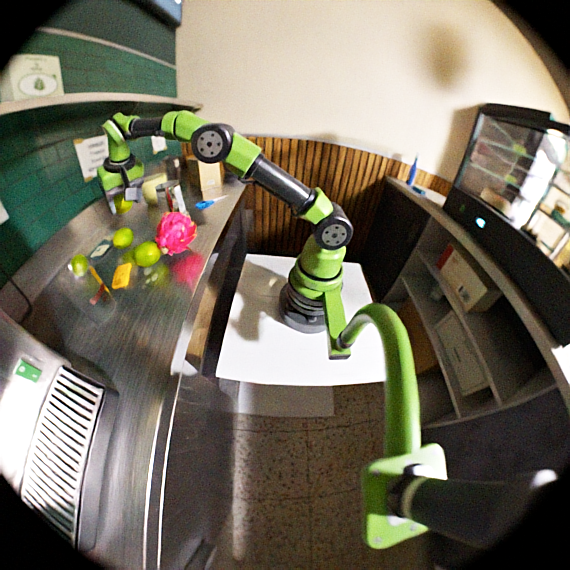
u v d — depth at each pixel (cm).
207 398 35.4
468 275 61.9
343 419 82.1
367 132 100.2
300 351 43.9
